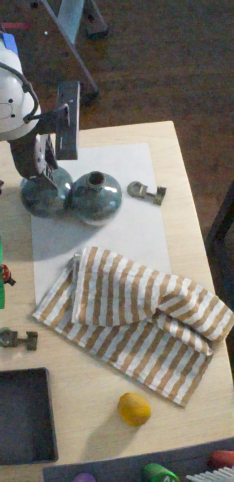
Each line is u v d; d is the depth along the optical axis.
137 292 0.747
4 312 0.785
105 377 0.745
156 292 0.739
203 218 1.704
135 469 0.317
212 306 0.780
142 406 0.688
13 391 0.729
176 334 0.748
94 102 1.910
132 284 0.754
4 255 0.826
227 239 1.673
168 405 0.727
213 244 1.533
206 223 1.697
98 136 0.927
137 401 0.690
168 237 0.843
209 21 2.137
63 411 0.722
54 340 0.768
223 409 0.724
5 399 0.723
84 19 1.948
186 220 0.856
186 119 1.881
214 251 1.597
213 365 0.753
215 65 2.011
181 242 0.839
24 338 0.764
